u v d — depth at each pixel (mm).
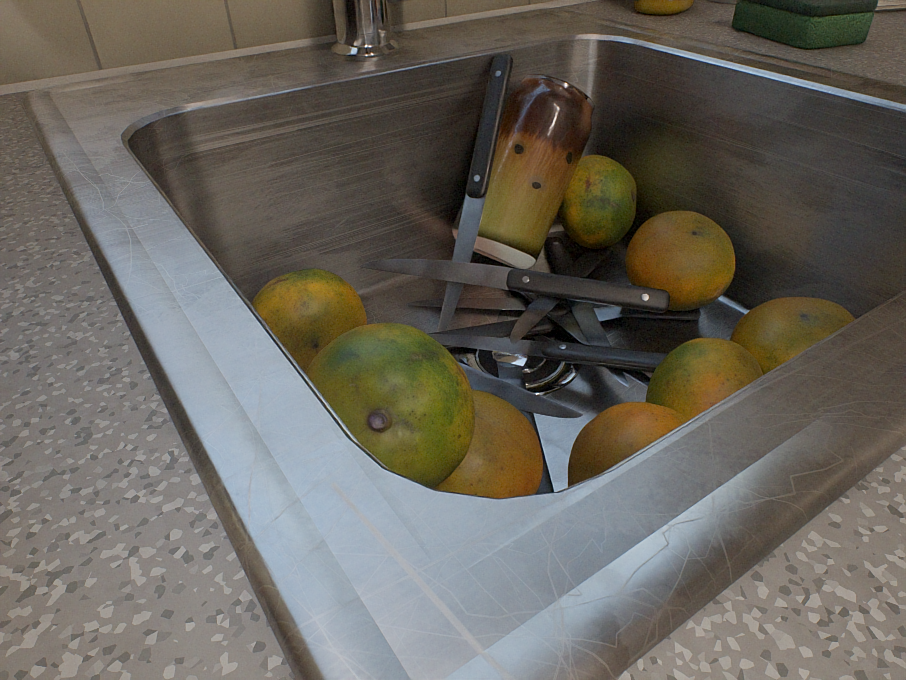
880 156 412
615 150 590
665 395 356
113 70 476
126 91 437
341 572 143
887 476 166
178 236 270
